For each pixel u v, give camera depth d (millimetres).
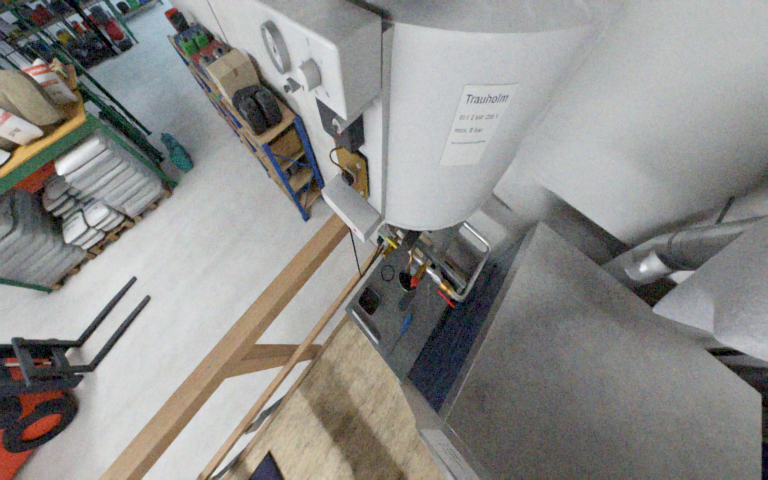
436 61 201
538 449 418
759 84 345
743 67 349
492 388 466
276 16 191
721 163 429
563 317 519
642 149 518
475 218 1182
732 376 448
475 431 436
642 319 508
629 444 412
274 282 644
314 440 1241
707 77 385
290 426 1271
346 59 170
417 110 250
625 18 423
